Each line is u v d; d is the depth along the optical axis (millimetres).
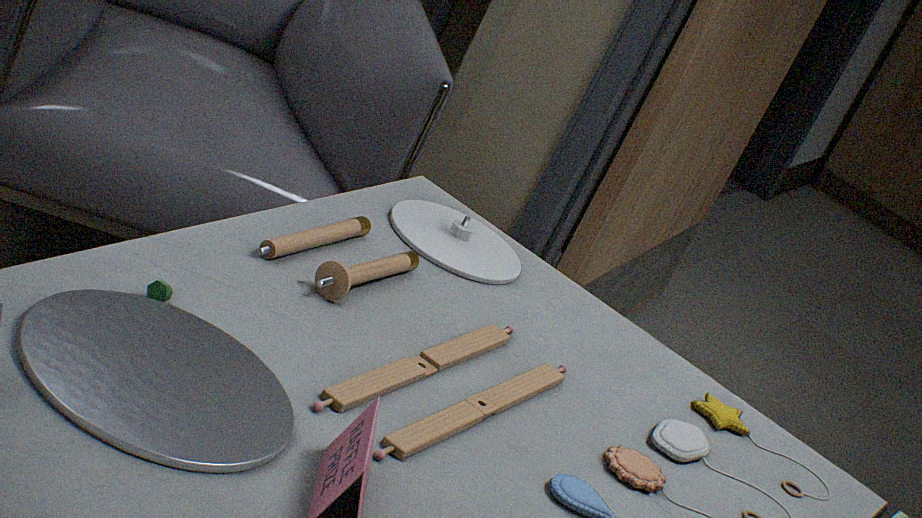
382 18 3125
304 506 1626
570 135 3464
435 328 2060
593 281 3829
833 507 2114
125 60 3019
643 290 4341
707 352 4393
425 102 2930
